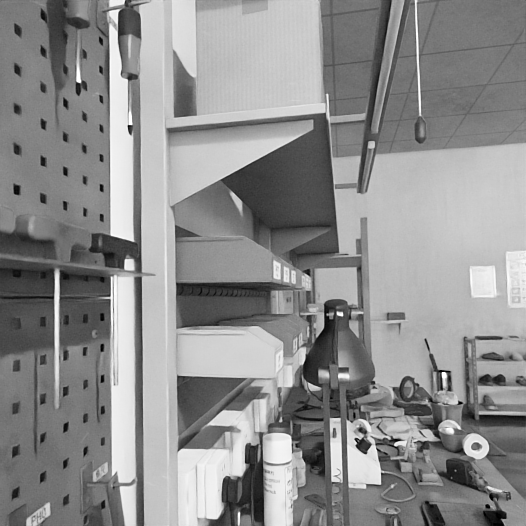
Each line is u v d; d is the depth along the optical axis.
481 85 3.750
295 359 2.275
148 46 0.700
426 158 5.388
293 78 0.781
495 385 4.868
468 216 5.271
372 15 2.788
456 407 1.665
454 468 1.237
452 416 1.669
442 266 5.300
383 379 5.369
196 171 0.695
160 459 0.667
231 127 0.687
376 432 1.704
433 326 5.290
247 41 0.801
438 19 2.842
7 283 0.408
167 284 0.680
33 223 0.378
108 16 0.605
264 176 0.969
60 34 0.499
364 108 4.157
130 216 0.701
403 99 3.985
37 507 0.439
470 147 5.300
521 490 3.090
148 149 0.692
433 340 5.283
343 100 3.980
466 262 5.253
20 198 0.428
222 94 0.806
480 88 3.804
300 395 2.391
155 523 0.664
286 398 2.474
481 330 5.190
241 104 0.798
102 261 0.568
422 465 1.348
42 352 0.453
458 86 3.759
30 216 0.378
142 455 0.717
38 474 0.441
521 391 5.083
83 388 0.561
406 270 5.375
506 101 4.071
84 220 0.534
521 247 5.149
